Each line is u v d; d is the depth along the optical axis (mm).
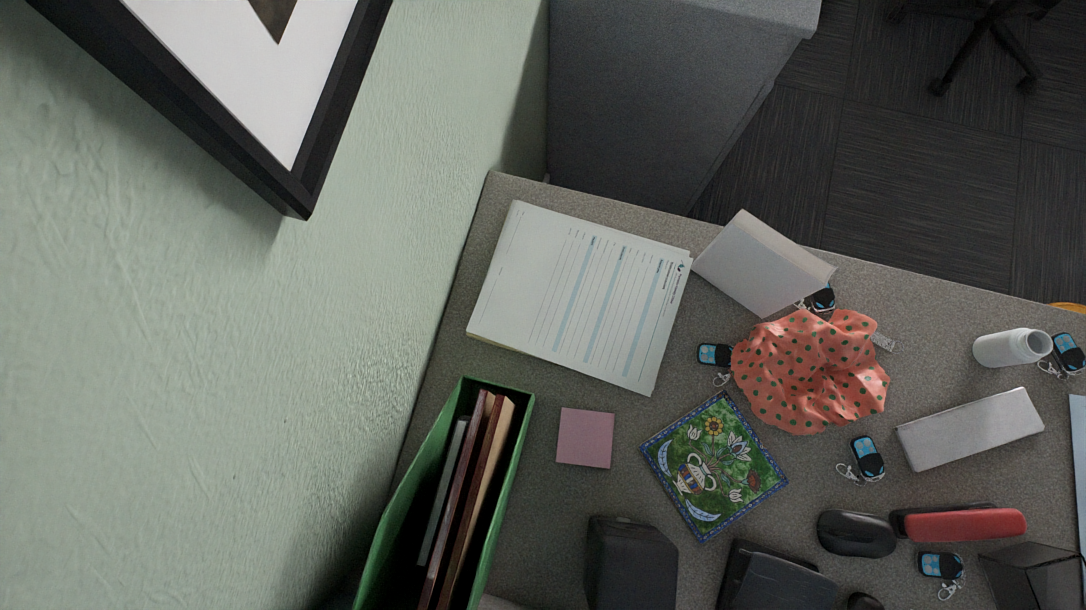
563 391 801
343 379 508
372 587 498
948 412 780
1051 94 1910
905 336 814
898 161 1860
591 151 1519
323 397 473
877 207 1825
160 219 246
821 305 812
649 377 781
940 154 1864
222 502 357
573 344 793
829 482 769
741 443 771
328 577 612
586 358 788
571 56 1163
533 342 794
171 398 283
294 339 396
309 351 425
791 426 756
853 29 1976
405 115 494
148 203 238
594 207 864
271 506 428
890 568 744
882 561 746
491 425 497
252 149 266
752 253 682
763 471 762
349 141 402
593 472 776
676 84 1161
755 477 760
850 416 763
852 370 801
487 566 607
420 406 799
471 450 493
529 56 989
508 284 814
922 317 820
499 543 756
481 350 816
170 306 266
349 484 602
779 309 760
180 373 285
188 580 341
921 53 1951
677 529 758
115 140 214
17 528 215
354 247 458
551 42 1138
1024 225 1805
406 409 763
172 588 327
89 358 228
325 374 465
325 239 404
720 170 1860
